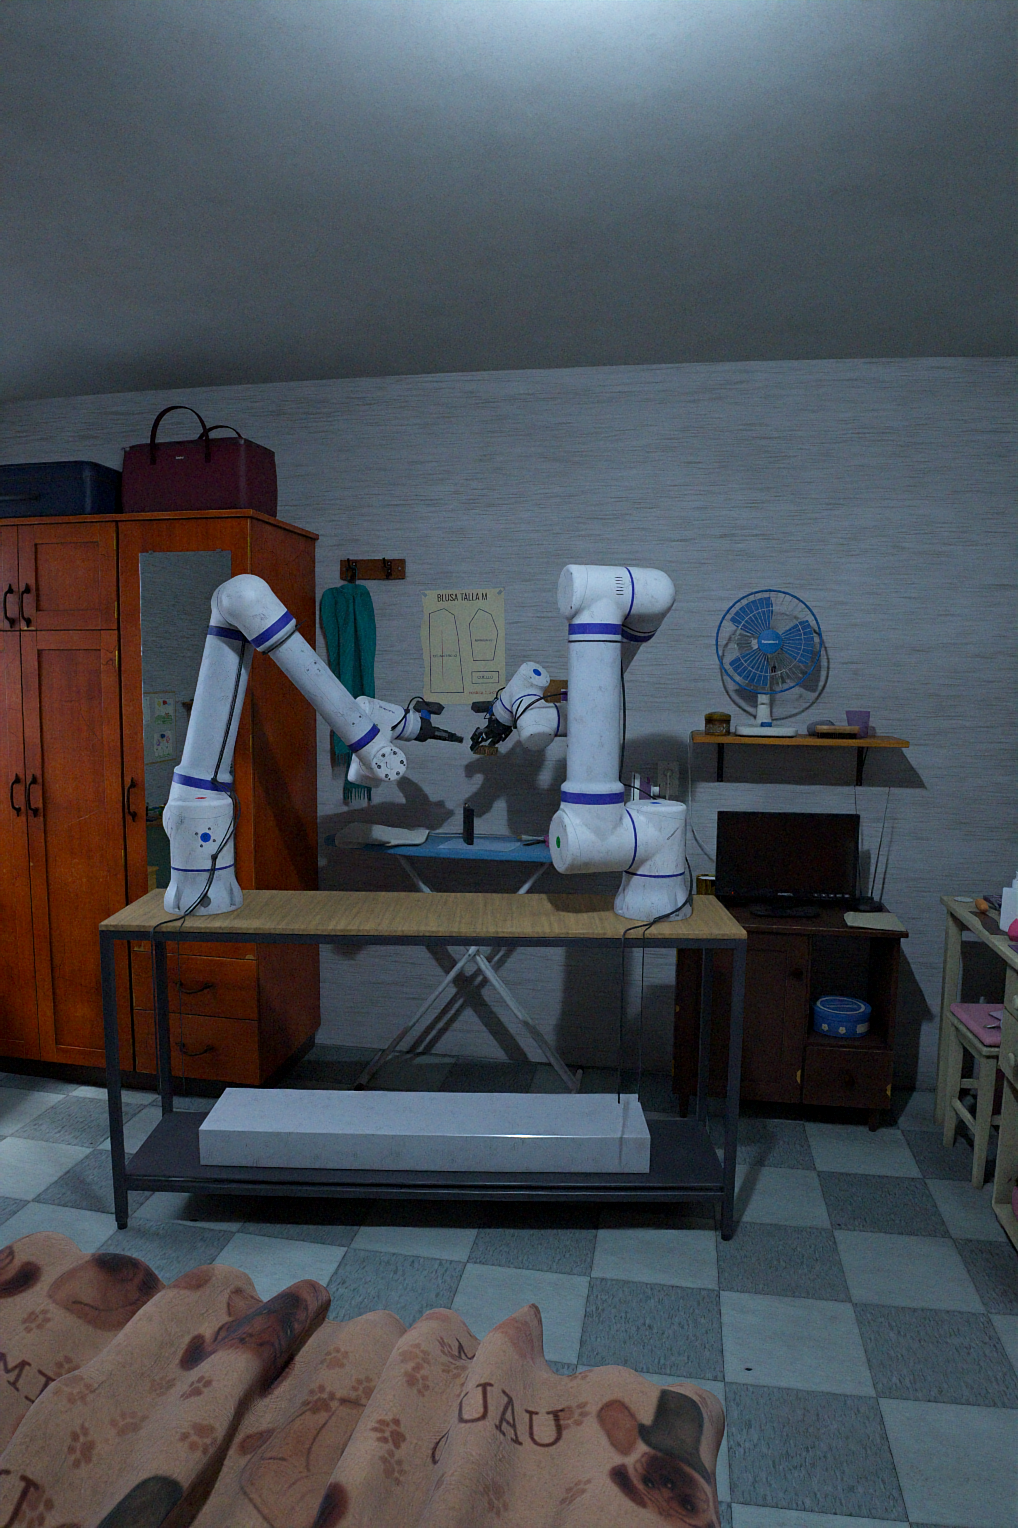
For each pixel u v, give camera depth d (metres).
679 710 3.242
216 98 1.636
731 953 2.915
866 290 2.471
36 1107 3.008
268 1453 1.074
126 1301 1.323
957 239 2.146
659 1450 1.099
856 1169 2.690
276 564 3.064
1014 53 1.457
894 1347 1.947
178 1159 2.429
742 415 3.109
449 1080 3.289
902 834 3.152
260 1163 2.399
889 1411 1.766
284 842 3.196
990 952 3.137
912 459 3.029
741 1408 1.785
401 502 3.340
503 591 3.307
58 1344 1.195
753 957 2.905
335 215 2.097
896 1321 2.030
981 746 3.079
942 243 2.171
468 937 2.269
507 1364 1.190
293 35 1.463
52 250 2.251
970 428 2.988
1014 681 3.041
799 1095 2.915
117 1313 1.298
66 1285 1.278
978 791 3.095
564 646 3.290
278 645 2.445
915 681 3.097
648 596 2.294
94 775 3.041
